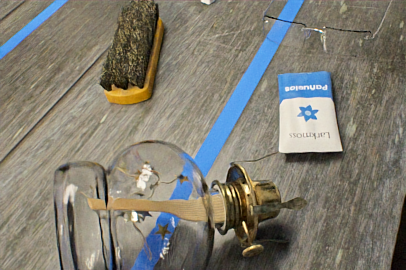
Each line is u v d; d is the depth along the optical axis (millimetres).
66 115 453
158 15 526
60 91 481
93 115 448
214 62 484
